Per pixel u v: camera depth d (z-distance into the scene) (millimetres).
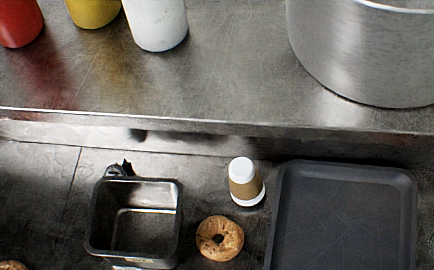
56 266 1056
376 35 492
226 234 1062
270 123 572
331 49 537
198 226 1097
